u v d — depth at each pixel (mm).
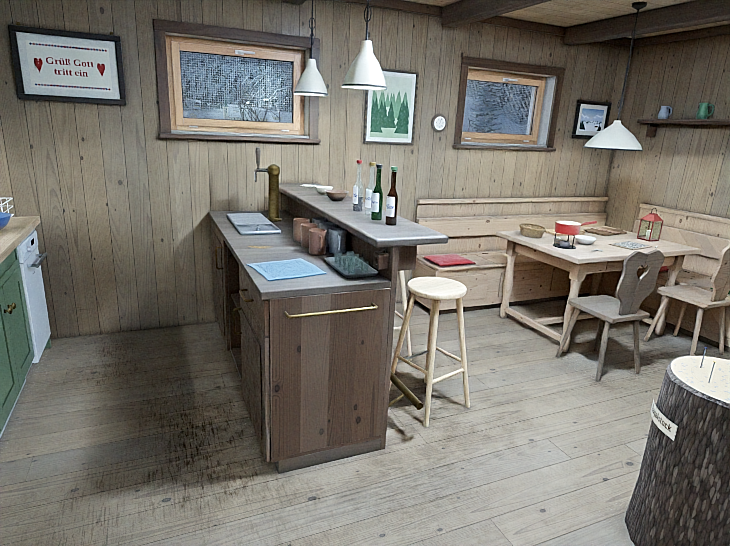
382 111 4001
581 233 4197
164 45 3267
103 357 3283
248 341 2418
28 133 3119
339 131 3915
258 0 3423
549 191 4947
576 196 5109
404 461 2412
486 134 4604
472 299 4383
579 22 4236
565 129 4805
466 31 4104
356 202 2731
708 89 4233
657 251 3114
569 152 4907
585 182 5104
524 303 4712
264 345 2075
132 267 3590
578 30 4311
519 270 4515
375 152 4087
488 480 2310
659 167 4690
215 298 3697
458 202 4493
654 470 1884
